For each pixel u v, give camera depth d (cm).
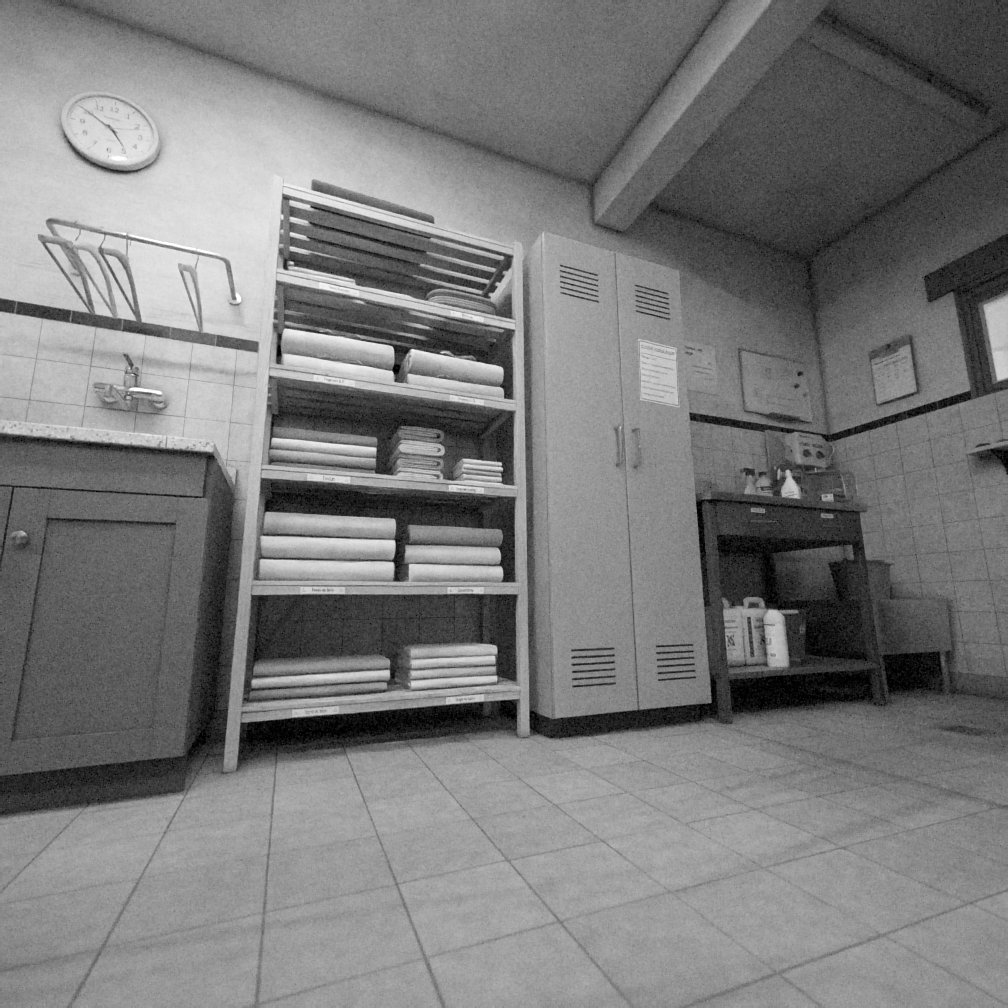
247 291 211.7
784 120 255.1
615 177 270.4
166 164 208.3
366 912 79.3
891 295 304.6
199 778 141.9
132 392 182.9
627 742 173.4
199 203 210.5
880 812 115.5
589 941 72.1
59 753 121.0
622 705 185.5
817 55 225.4
